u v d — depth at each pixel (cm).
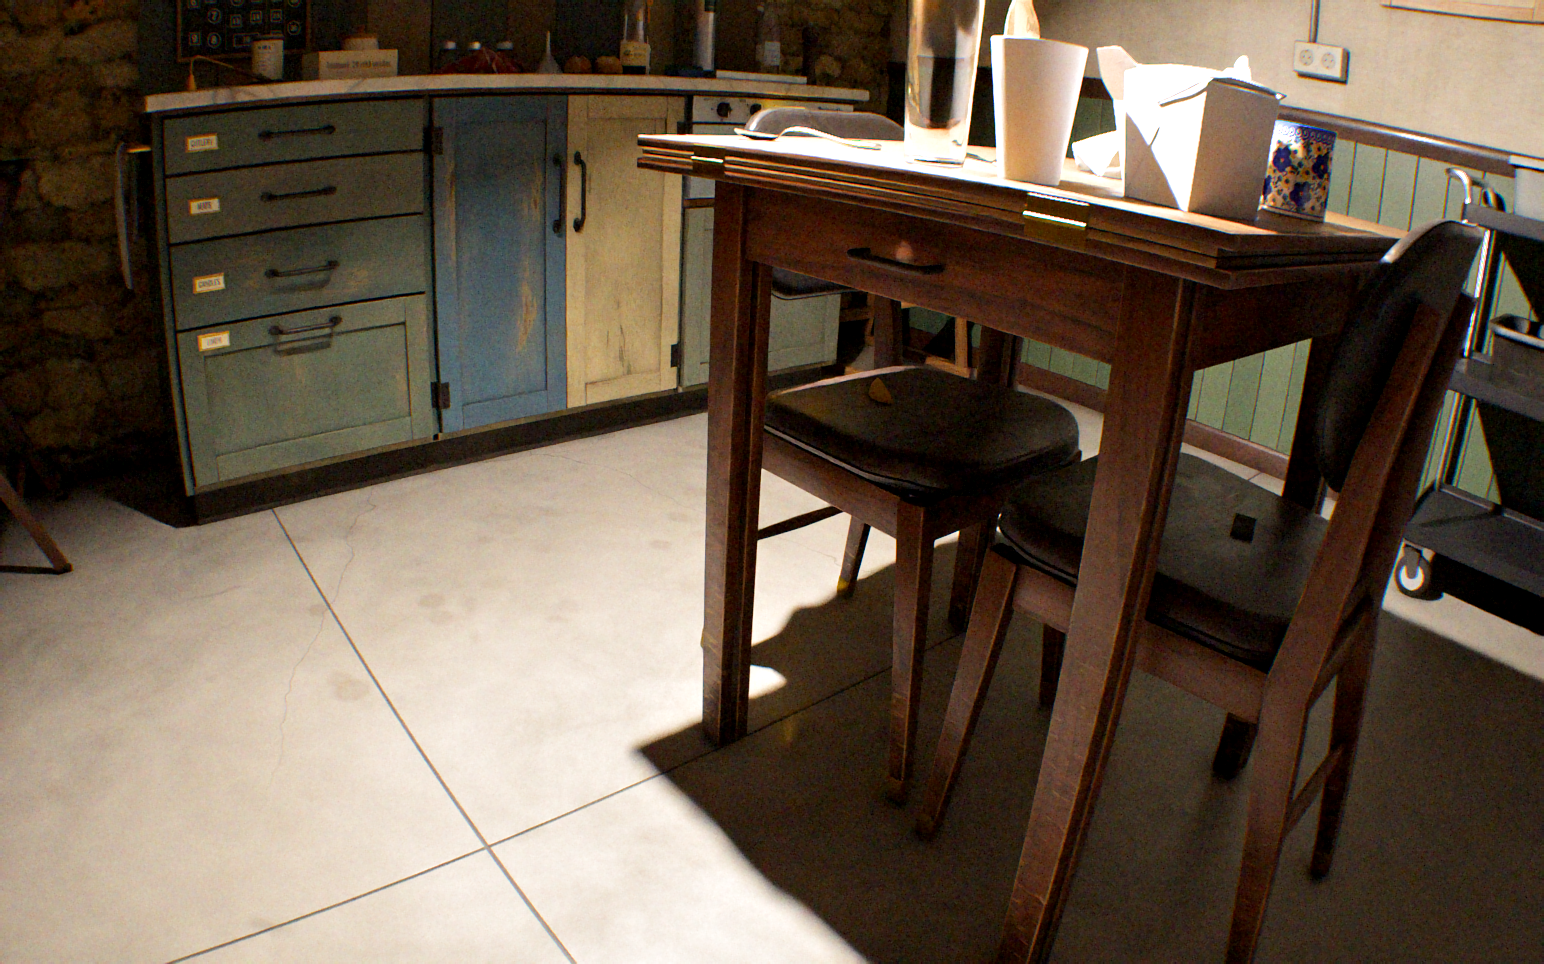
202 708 136.7
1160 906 113.1
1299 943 104.7
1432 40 200.6
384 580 181.0
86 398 205.5
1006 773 139.3
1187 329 76.4
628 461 246.3
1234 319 84.3
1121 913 112.3
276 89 170.5
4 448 194.0
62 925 91.5
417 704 145.5
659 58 282.5
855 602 185.8
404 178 198.5
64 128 182.3
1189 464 122.9
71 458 207.7
